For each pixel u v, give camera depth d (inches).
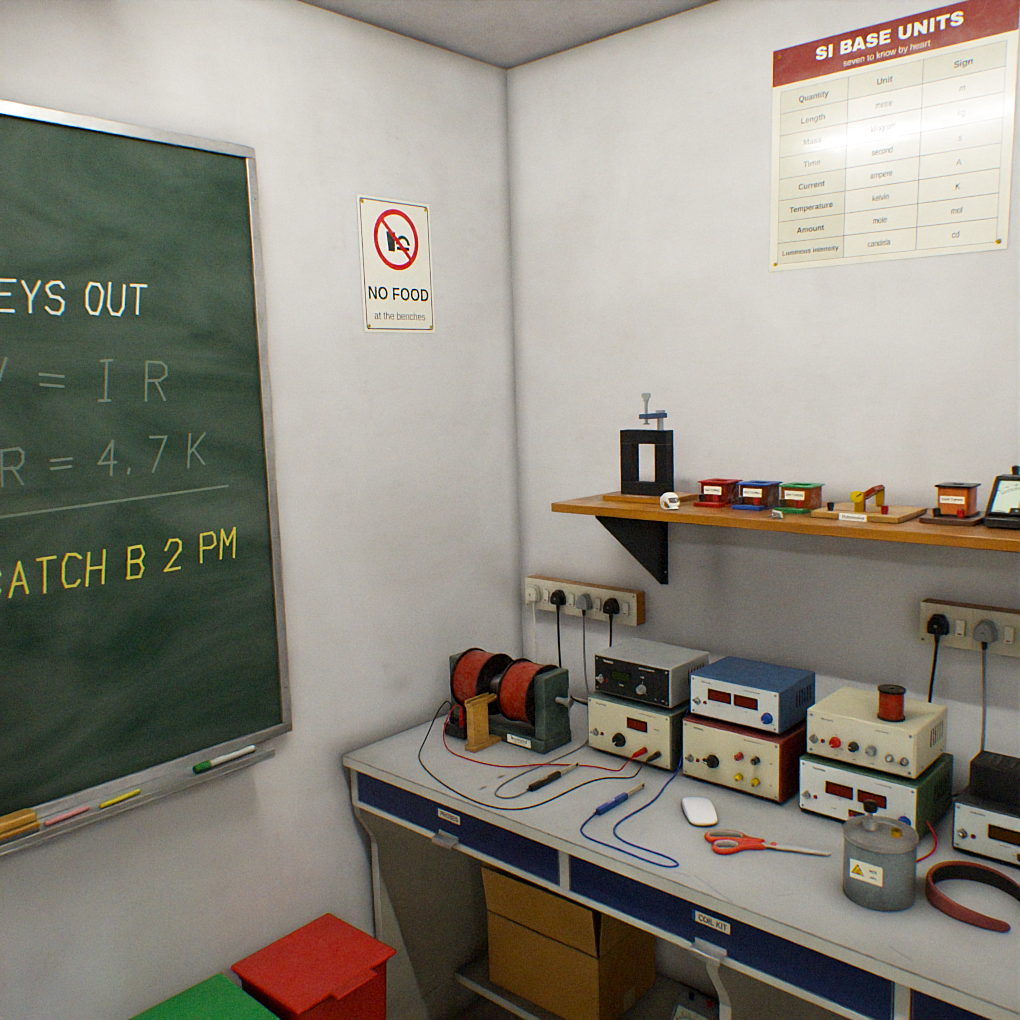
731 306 81.49
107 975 70.08
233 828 77.28
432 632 92.61
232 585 74.88
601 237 89.58
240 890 78.21
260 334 74.79
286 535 79.10
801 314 77.41
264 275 75.76
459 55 89.83
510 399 98.66
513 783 77.40
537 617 101.04
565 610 96.22
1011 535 59.45
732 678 74.63
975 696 71.96
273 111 75.31
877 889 57.28
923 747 65.79
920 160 69.82
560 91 90.66
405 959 91.00
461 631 95.65
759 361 80.39
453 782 77.95
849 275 74.41
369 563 86.02
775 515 69.99
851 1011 55.08
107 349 66.12
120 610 68.17
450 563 93.79
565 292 93.22
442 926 94.54
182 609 71.80
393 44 83.83
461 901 96.38
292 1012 70.39
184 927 74.57
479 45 87.59
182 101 69.58
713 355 83.22
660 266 85.69
